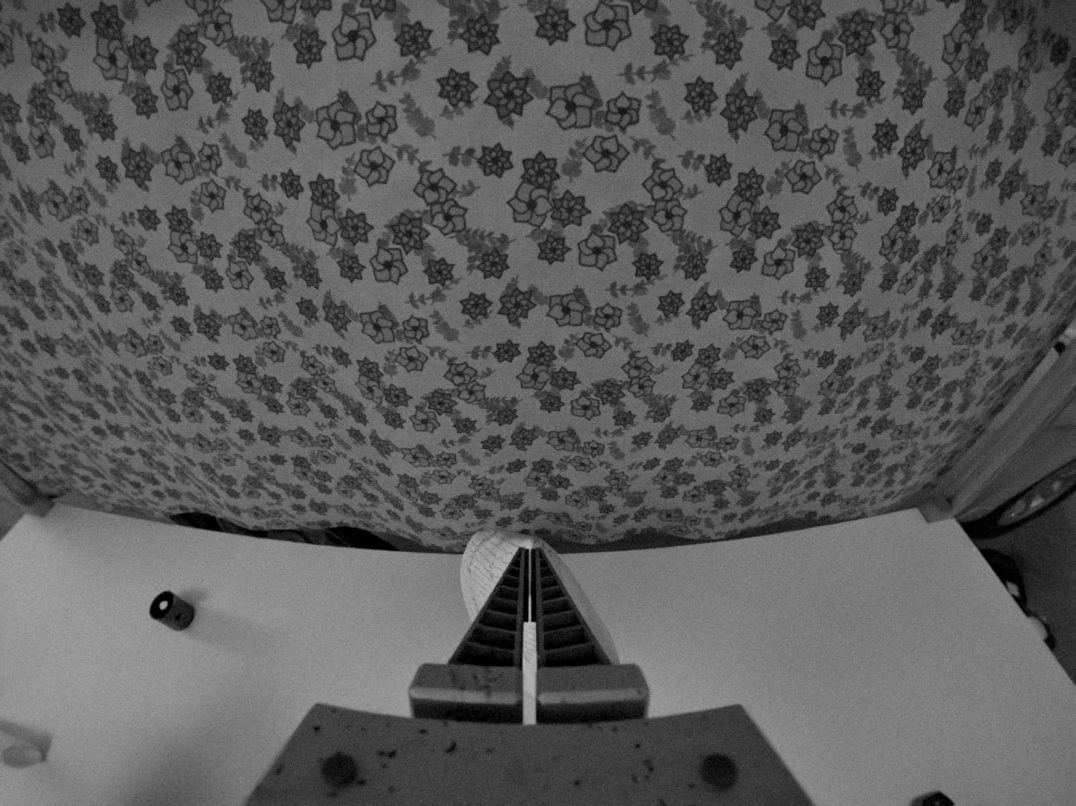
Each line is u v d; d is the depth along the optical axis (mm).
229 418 368
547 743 55
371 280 268
